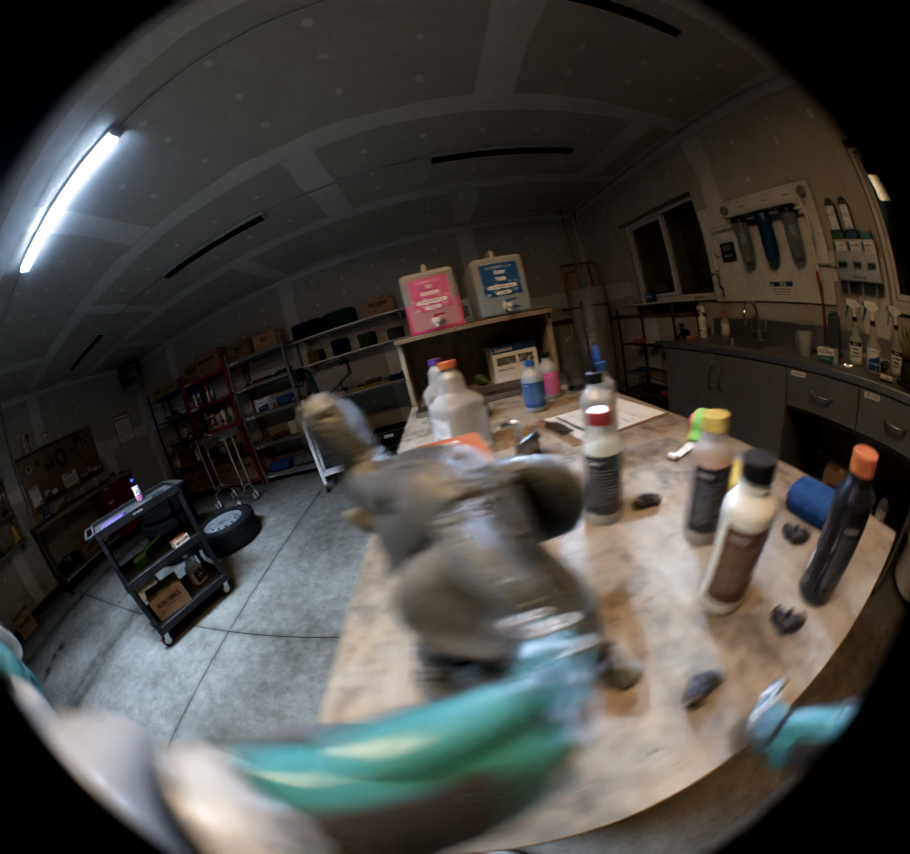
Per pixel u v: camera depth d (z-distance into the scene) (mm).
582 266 3481
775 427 928
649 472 462
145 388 3796
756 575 189
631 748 111
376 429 3807
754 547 149
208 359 3345
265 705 845
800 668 66
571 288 3573
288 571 1855
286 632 1304
